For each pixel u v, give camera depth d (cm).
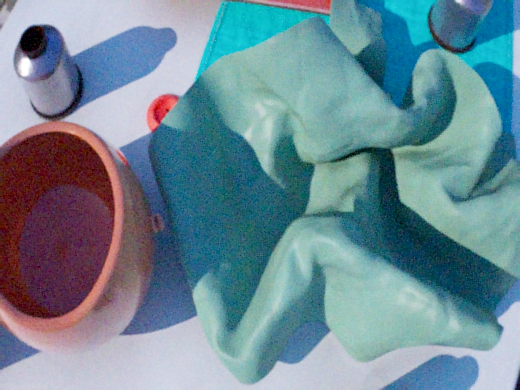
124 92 46.4
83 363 40.4
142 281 35.7
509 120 46.9
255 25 48.3
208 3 48.9
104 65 47.0
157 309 41.7
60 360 40.4
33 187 40.8
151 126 45.2
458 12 43.8
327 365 41.0
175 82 46.7
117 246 32.5
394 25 48.9
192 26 48.2
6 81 46.5
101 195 42.0
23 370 40.0
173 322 41.5
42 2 48.8
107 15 48.4
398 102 46.8
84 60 47.1
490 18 49.8
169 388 40.2
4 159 35.3
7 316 31.5
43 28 39.5
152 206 43.8
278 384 40.6
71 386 39.9
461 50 47.9
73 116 45.7
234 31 48.1
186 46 47.7
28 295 39.7
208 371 40.7
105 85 46.5
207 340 41.3
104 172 41.3
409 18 49.2
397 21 49.0
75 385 40.0
